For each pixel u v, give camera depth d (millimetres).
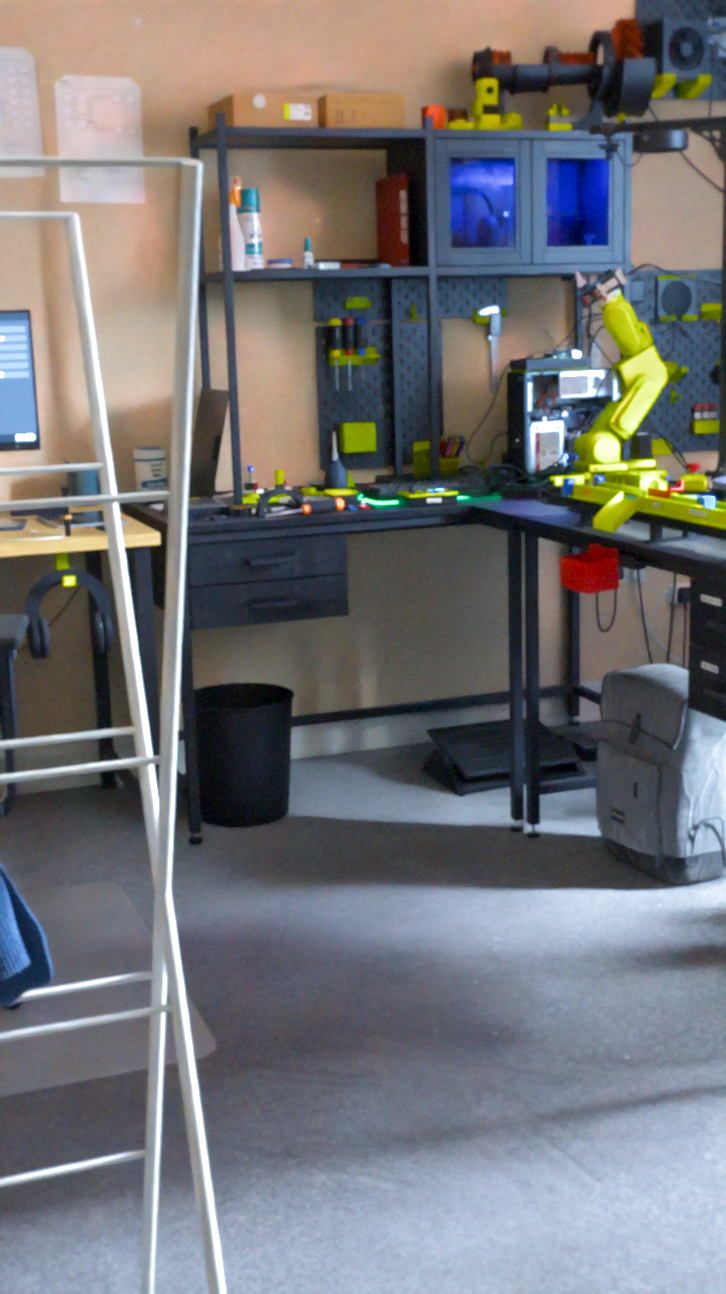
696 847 3198
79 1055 2558
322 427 4110
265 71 3895
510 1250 1986
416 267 3815
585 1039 2559
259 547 3506
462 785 3976
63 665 4006
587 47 4177
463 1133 2275
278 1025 2645
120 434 3943
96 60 3751
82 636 4008
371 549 4238
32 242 3780
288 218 3986
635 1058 2489
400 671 4338
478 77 3959
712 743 3173
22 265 3783
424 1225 2047
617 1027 2599
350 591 4240
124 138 3807
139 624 3364
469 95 4089
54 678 4004
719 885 3228
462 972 2837
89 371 1452
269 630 4181
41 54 3706
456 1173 2169
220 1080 2458
